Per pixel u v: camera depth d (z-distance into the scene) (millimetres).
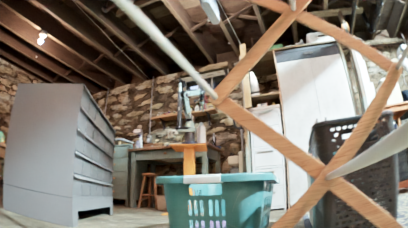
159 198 2719
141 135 3580
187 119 2484
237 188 727
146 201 3283
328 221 423
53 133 974
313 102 2266
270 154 2314
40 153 932
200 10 2831
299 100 2332
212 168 3157
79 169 1035
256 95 2537
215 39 3419
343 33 434
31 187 870
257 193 730
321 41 2450
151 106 3732
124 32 2960
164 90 3836
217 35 3327
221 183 747
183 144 2265
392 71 358
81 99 1067
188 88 4102
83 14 2710
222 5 2742
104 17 2593
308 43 2461
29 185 870
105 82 4274
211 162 3187
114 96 4272
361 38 2905
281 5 514
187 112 2432
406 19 2388
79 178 987
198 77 410
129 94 4128
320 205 480
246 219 703
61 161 941
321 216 459
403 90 2348
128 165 3065
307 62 2410
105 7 2319
